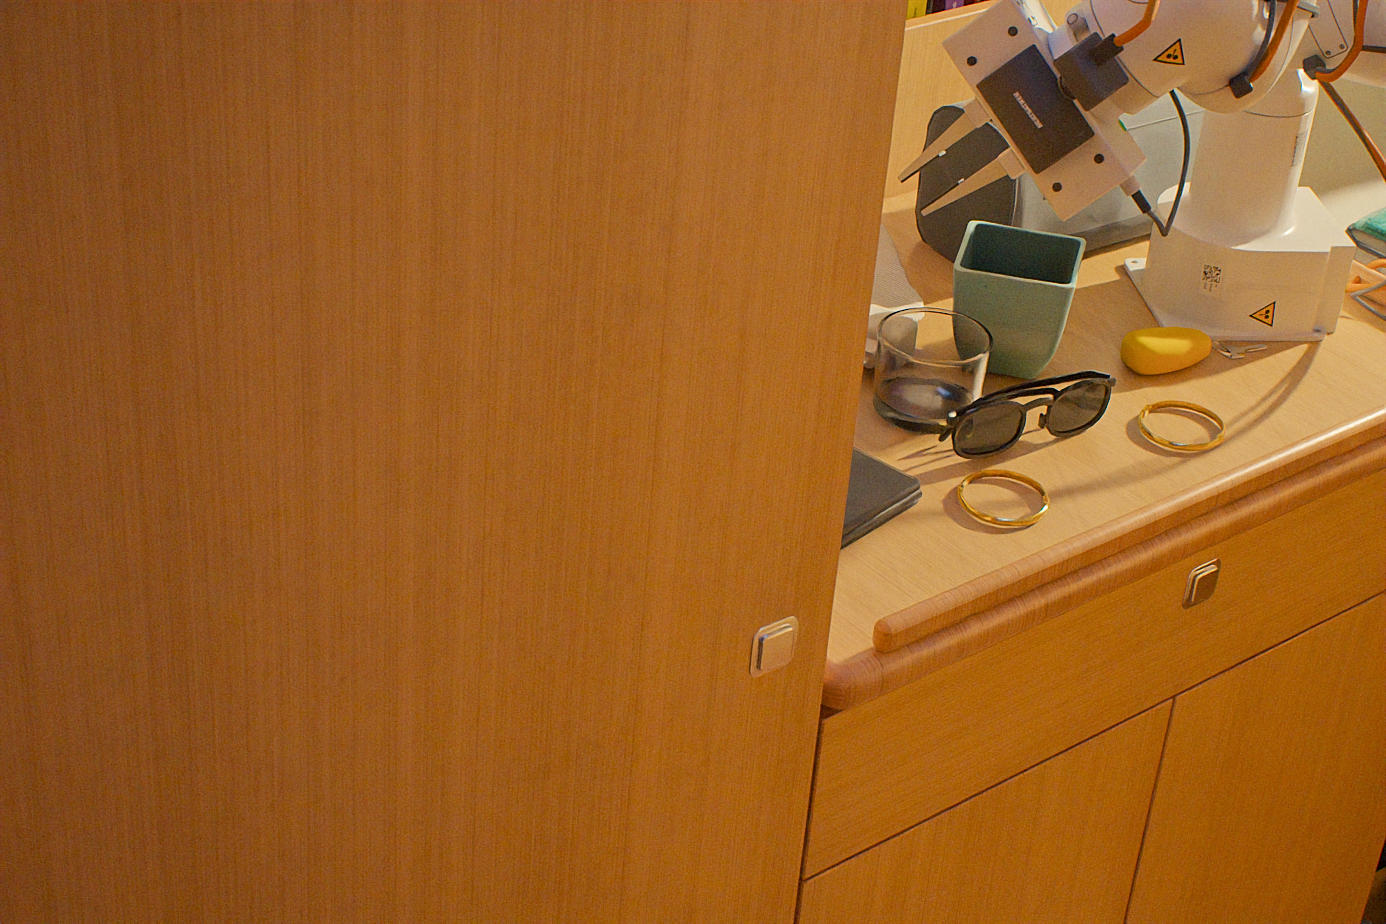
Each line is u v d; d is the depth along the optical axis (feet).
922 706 4.880
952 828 5.180
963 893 5.342
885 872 5.087
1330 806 6.380
